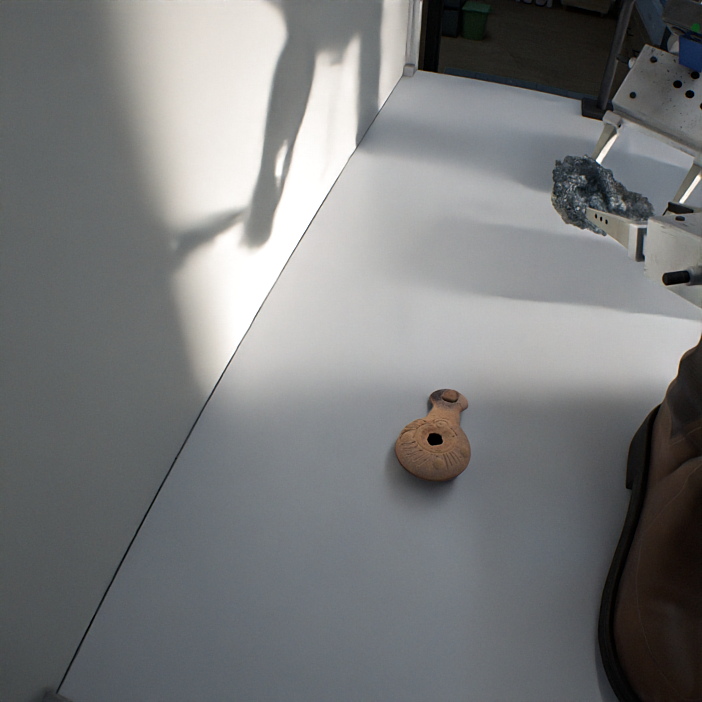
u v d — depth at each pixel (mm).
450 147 777
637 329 556
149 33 284
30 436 276
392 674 352
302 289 585
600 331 553
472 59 3114
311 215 655
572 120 854
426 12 2138
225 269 469
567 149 789
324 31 539
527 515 427
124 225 317
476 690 344
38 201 244
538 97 905
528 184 721
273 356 528
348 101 681
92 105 260
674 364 526
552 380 512
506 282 596
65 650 338
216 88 374
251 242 507
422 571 399
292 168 558
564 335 549
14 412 260
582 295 586
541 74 3016
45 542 303
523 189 713
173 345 412
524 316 564
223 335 497
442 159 755
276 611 379
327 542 414
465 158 759
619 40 768
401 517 427
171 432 440
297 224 616
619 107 468
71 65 236
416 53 921
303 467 454
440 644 365
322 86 578
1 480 259
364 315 562
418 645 365
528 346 539
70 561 332
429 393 502
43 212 249
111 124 279
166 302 388
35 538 293
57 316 279
